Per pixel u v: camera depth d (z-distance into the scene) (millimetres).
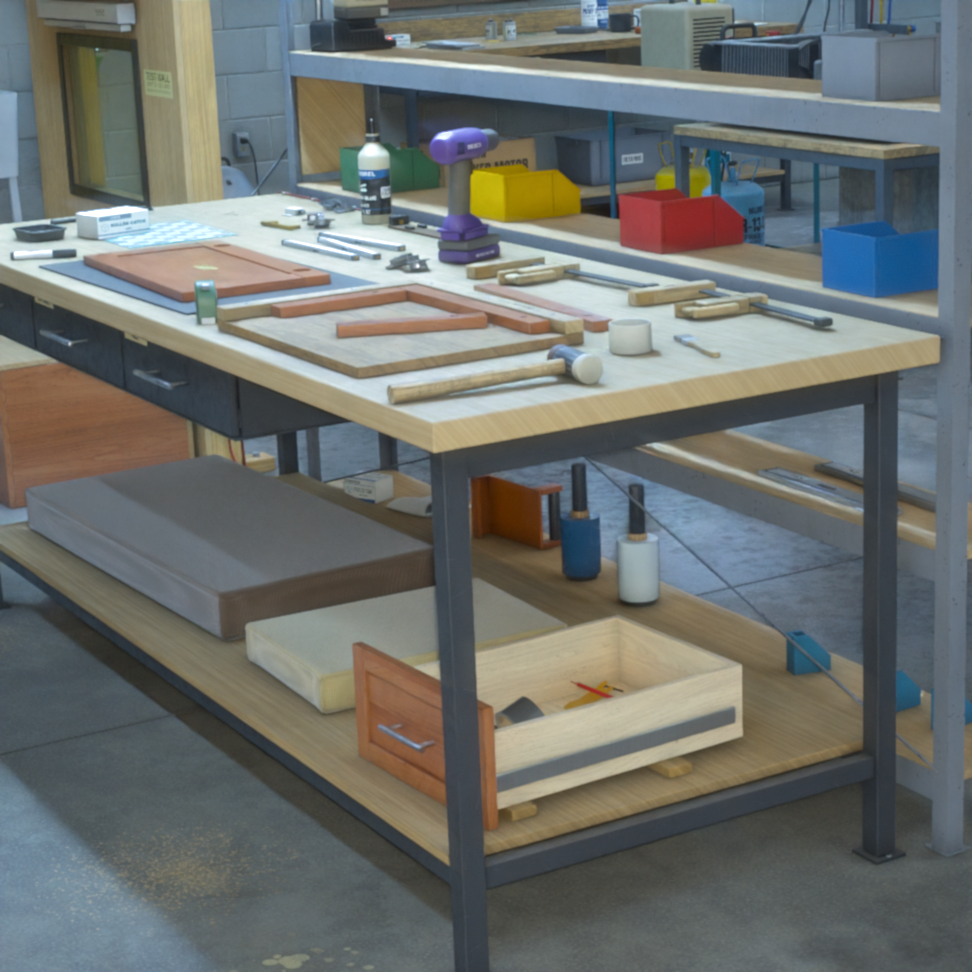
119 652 4888
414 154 5246
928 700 4008
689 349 3437
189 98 6052
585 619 4342
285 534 4646
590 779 3506
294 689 3993
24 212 9847
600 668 3897
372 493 5460
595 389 3190
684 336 3491
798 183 11945
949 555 3568
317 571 4382
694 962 3372
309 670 3914
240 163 10320
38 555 4931
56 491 5069
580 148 10649
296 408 3819
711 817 3503
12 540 5057
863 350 3390
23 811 4046
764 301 3717
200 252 4467
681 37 8619
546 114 11087
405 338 3522
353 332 3552
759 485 4025
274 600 4331
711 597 5091
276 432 3807
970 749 3776
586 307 3817
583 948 3432
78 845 3889
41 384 6068
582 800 3481
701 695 3600
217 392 3803
